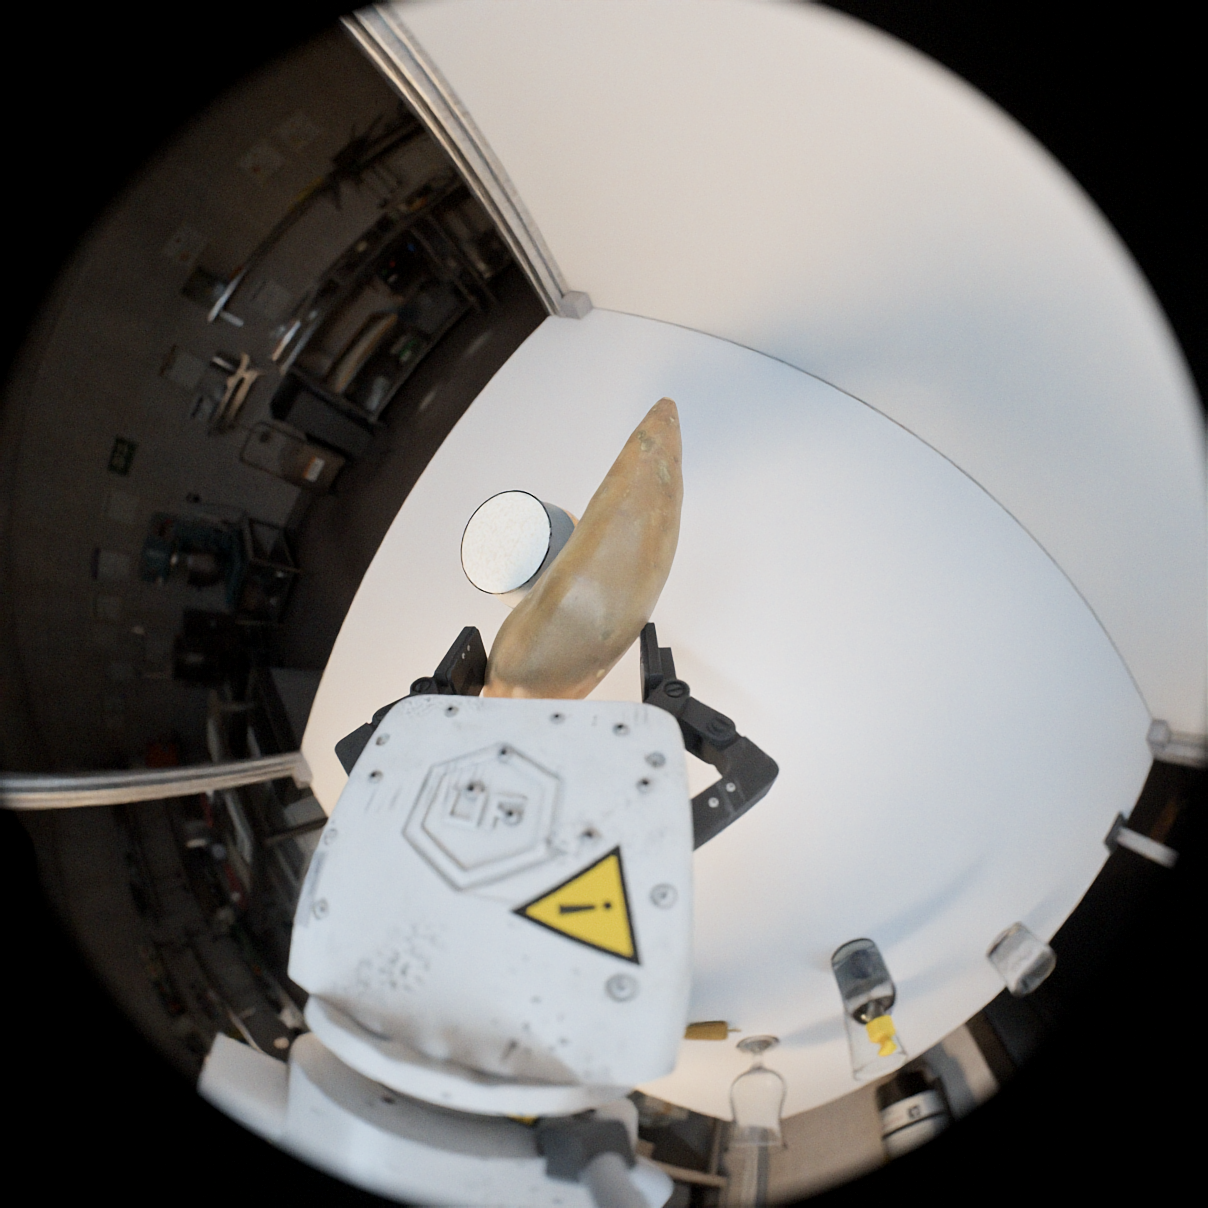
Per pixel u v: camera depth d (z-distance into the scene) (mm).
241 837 603
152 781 205
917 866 206
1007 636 210
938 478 261
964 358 148
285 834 726
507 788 74
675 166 150
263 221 588
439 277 1830
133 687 1199
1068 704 151
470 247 1412
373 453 1982
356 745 107
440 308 1597
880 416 291
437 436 1754
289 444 1718
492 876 54
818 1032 169
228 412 1175
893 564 275
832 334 248
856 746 265
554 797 71
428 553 468
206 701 2038
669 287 328
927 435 258
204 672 1571
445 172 1058
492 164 189
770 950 242
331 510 2077
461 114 109
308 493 2216
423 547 474
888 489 284
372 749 83
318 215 824
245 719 2449
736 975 245
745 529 333
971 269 78
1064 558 165
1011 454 170
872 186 78
